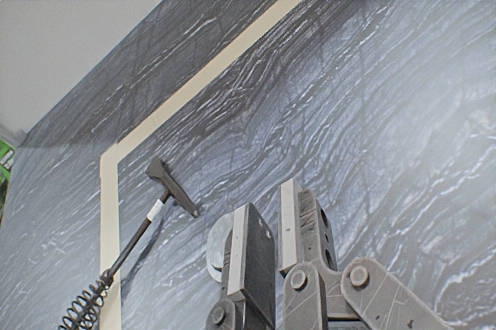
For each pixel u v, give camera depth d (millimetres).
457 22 431
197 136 598
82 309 536
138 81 773
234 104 582
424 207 367
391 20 483
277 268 425
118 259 545
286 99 526
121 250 583
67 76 915
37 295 654
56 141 862
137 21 881
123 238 593
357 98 462
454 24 432
